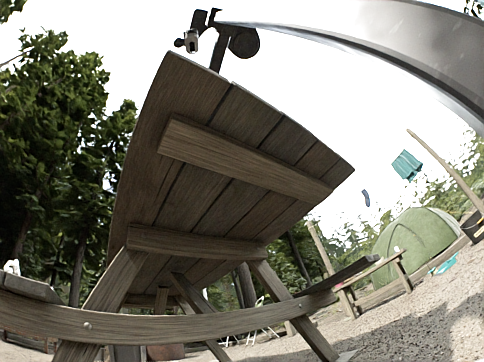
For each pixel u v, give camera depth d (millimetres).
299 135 508
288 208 772
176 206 600
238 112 420
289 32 154
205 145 418
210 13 516
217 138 414
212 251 730
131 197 523
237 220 743
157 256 826
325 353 665
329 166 638
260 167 509
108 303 411
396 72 72
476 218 927
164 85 334
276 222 832
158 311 1070
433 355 237
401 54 54
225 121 429
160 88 336
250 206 694
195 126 391
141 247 571
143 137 402
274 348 1808
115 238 654
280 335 3061
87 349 285
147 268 909
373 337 733
